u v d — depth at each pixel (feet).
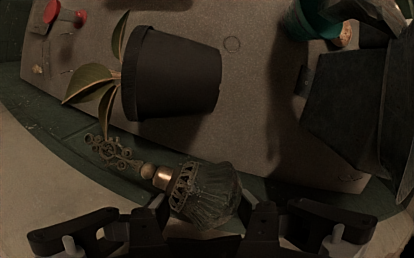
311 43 0.781
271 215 0.165
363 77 0.366
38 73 1.312
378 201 0.623
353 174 0.849
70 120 1.061
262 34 0.854
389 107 0.186
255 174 1.059
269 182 1.012
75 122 1.064
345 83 0.497
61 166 0.632
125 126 1.183
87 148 0.851
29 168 0.506
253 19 0.843
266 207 0.223
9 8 1.402
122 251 0.377
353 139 0.385
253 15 0.837
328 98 0.627
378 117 0.263
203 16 0.904
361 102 0.372
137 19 0.988
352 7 0.249
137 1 0.958
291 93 0.890
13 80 1.287
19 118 0.780
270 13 0.807
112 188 0.649
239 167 1.071
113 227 0.225
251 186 0.934
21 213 0.296
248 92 0.953
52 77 1.184
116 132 1.144
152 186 0.750
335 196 0.864
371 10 0.204
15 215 0.269
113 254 0.353
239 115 0.996
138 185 0.727
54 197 0.457
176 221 0.578
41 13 1.088
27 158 0.548
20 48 2.124
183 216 0.614
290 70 0.861
